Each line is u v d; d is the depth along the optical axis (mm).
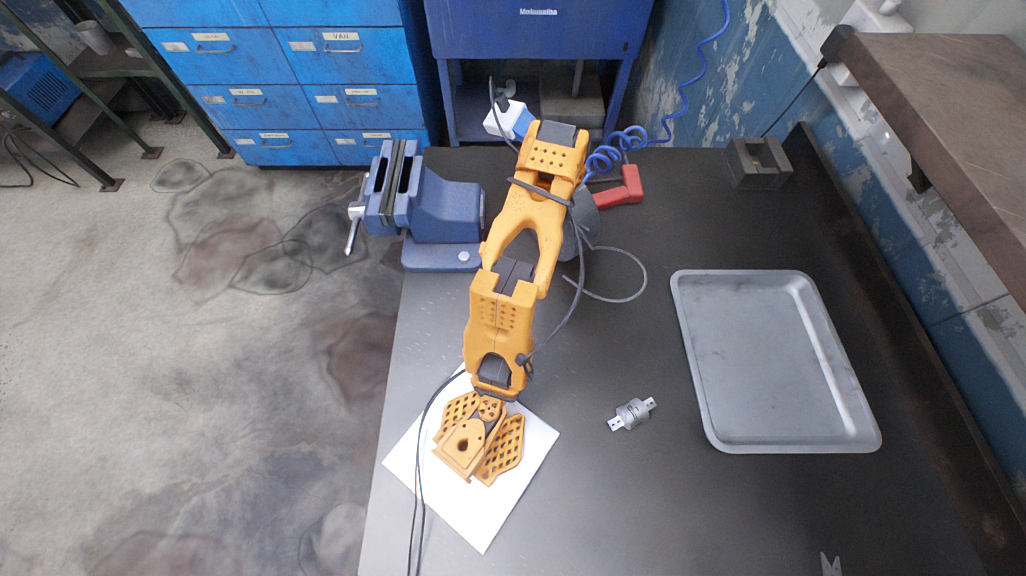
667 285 590
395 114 1583
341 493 1221
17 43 1816
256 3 1224
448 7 1245
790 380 516
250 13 1250
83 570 1119
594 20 1279
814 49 680
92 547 1147
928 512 442
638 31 1309
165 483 1233
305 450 1283
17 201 1817
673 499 449
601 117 1688
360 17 1262
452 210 568
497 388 395
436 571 415
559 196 325
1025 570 381
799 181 688
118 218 1766
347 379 1401
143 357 1440
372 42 1332
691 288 585
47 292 1575
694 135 1126
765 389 510
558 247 315
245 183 1874
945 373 462
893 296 518
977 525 422
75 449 1281
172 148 1995
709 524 437
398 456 457
